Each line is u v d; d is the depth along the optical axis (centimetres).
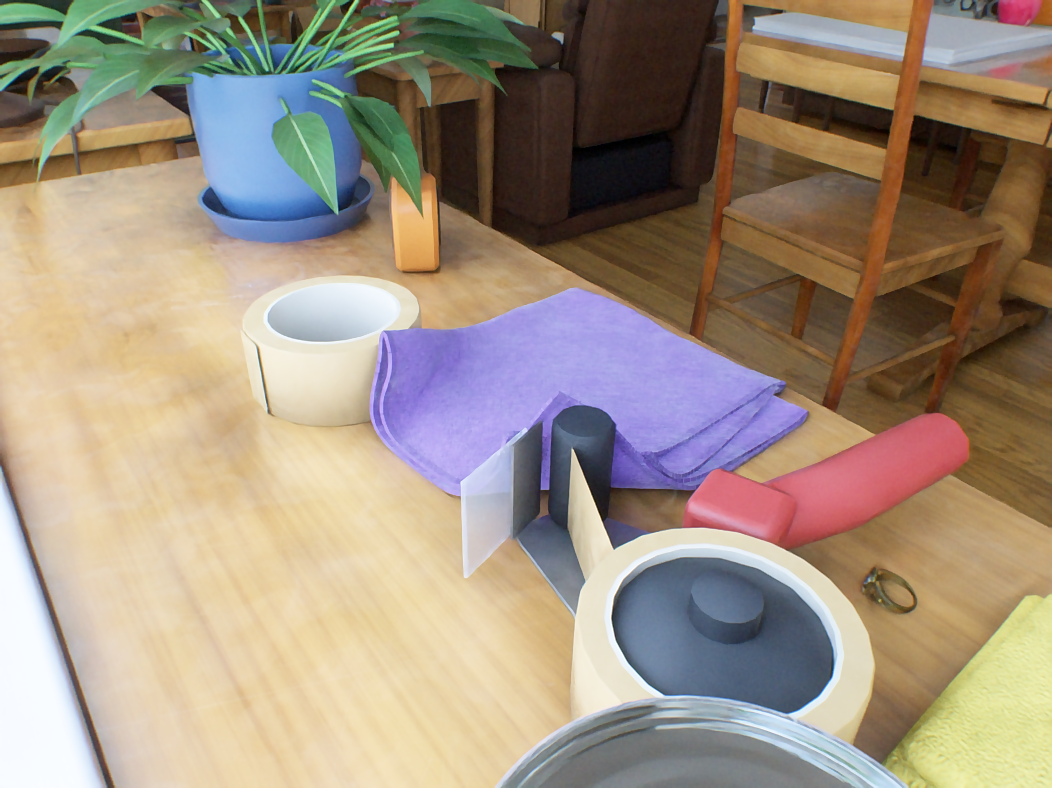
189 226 72.9
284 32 432.8
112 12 50.5
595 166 275.4
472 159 278.7
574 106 249.9
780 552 31.2
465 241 70.8
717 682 26.2
